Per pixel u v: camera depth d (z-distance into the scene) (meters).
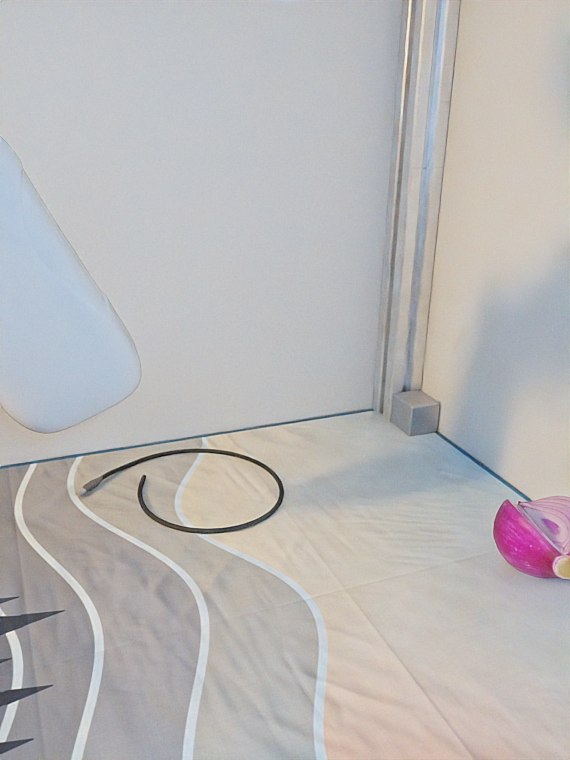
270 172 0.701
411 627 0.504
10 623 0.497
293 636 0.492
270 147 0.693
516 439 0.676
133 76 0.624
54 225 0.442
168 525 0.607
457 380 0.752
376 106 0.720
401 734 0.419
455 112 0.701
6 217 0.414
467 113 0.685
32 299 0.441
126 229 0.667
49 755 0.400
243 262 0.723
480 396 0.719
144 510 0.628
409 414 0.775
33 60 0.591
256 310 0.747
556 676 0.465
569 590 0.546
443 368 0.772
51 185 0.629
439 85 0.696
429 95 0.704
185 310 0.717
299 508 0.643
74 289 0.449
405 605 0.525
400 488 0.680
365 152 0.733
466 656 0.479
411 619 0.511
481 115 0.667
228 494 0.662
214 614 0.511
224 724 0.423
